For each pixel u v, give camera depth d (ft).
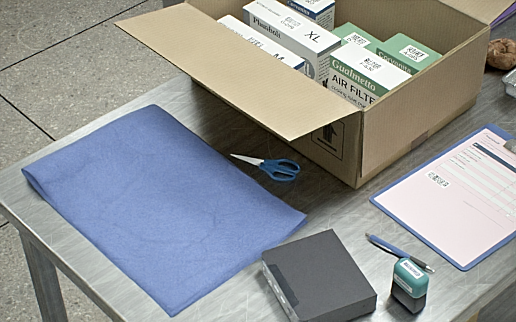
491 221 5.670
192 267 5.449
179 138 6.198
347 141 5.690
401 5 6.476
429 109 5.971
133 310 5.254
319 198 5.840
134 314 5.235
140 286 5.366
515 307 7.957
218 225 5.677
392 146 5.870
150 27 5.907
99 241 5.602
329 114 5.365
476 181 5.909
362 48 6.059
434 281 5.368
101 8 12.489
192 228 5.663
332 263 5.287
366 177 5.892
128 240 5.604
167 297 5.299
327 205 5.797
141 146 6.137
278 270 5.258
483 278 5.380
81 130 6.318
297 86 5.569
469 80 6.148
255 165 6.056
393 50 6.256
